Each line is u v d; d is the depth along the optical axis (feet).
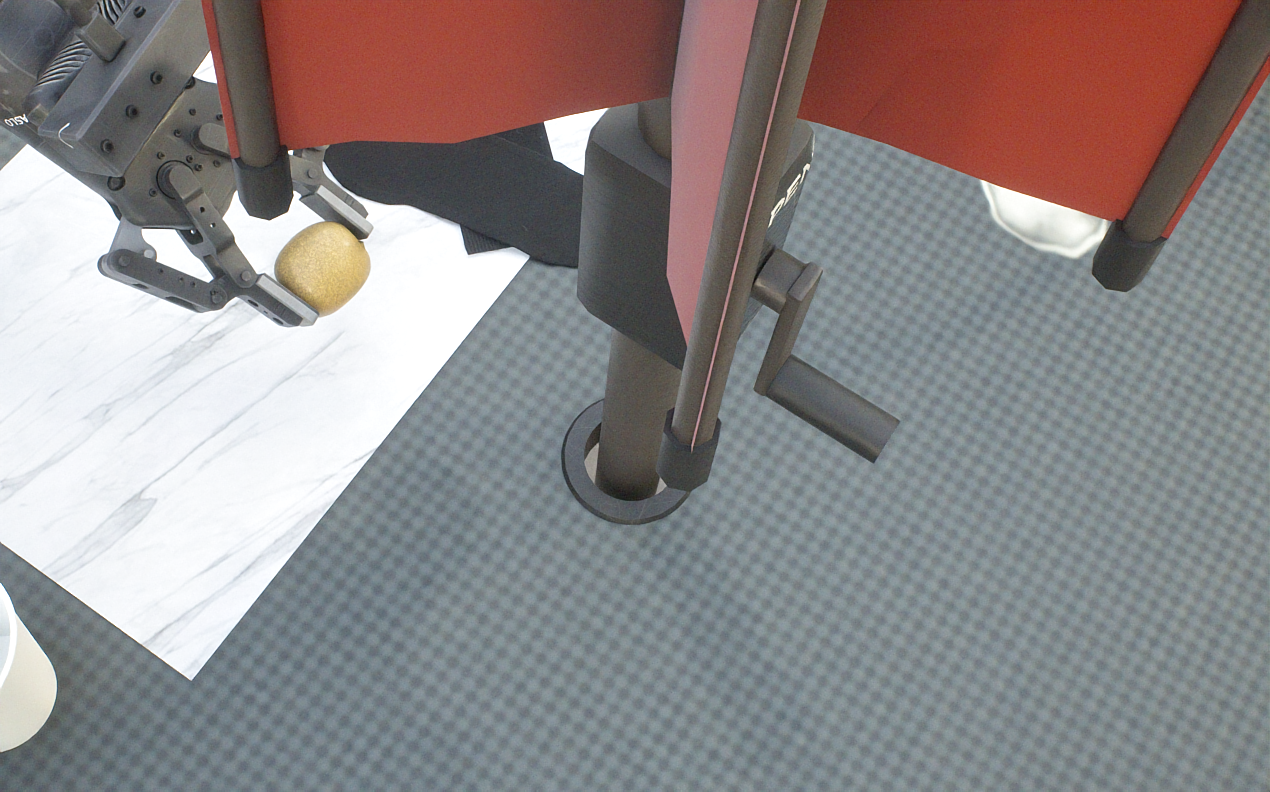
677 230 1.297
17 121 2.185
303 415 2.720
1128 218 1.347
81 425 2.687
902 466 2.753
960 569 2.678
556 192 2.920
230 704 2.507
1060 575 2.685
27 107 2.026
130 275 2.273
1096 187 1.347
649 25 1.410
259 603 2.579
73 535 2.604
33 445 2.667
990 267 2.935
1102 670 2.618
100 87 1.886
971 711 2.575
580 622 2.598
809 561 2.668
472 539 2.648
